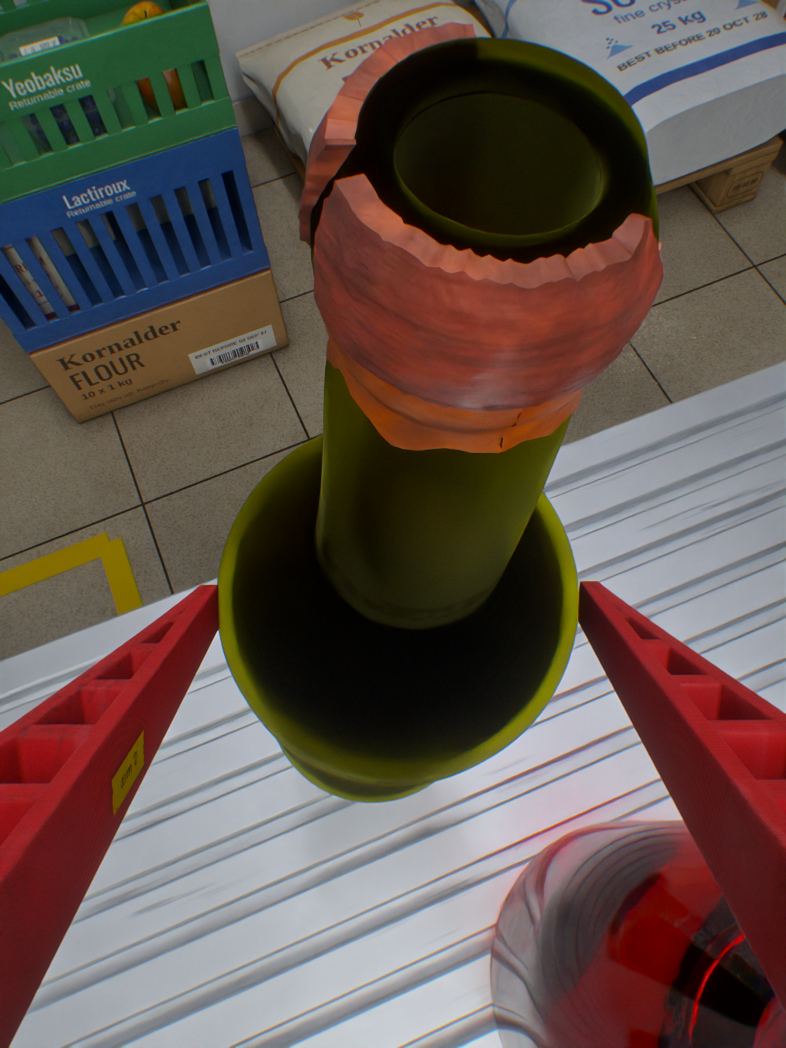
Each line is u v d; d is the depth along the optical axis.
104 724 0.112
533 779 0.447
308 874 0.431
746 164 1.468
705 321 1.463
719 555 0.486
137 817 0.446
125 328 1.259
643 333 1.456
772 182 1.597
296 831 0.429
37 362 1.245
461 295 0.064
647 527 0.495
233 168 1.088
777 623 0.467
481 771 0.438
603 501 0.503
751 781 0.096
